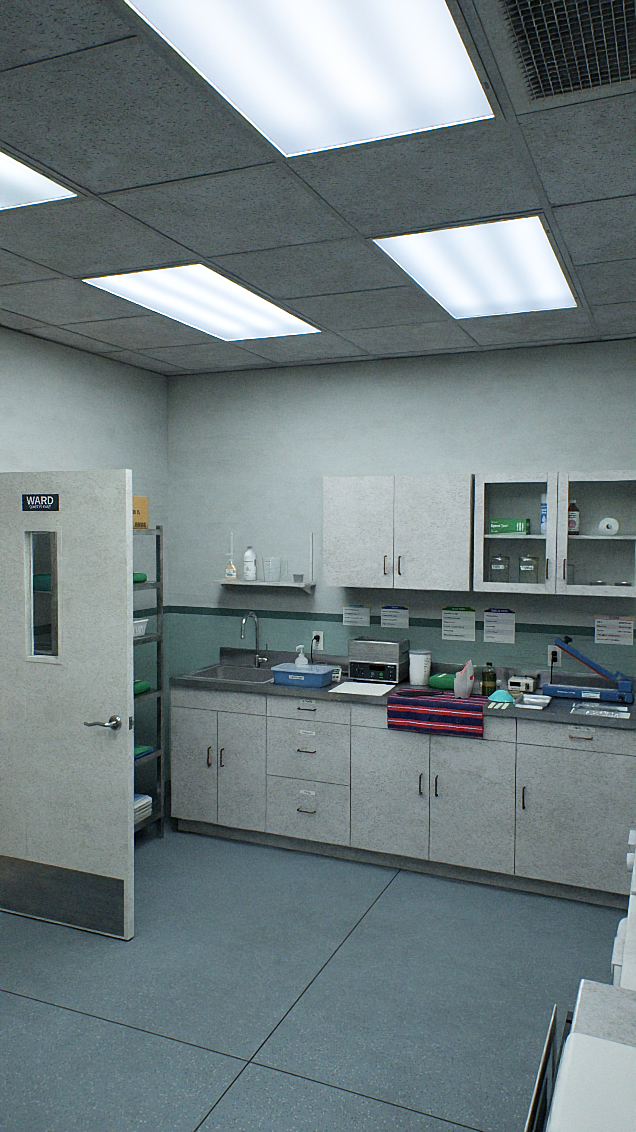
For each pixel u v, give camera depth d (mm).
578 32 1645
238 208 2538
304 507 5045
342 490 4607
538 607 4518
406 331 4124
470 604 4665
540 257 2995
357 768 4352
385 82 1823
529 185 2365
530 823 4008
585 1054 404
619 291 3422
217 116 1976
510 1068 2780
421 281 3288
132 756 3582
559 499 4149
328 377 4946
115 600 3540
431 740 4186
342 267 3108
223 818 4689
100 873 3632
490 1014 3079
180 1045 2890
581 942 3612
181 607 5425
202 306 3679
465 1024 3017
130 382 5032
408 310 3724
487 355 4569
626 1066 396
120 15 1587
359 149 2133
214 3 1556
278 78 1809
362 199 2462
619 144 2113
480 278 3247
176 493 5402
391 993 3209
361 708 4328
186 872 4302
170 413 5393
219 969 3374
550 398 4446
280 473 5099
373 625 4901
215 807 4707
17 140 2109
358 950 3527
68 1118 2546
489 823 4087
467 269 3134
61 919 3727
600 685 4389
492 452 4580
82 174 2306
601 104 1915
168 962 3427
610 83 1828
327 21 1608
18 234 2785
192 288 3400
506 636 4590
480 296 3501
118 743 3566
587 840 3906
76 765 3660
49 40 1677
